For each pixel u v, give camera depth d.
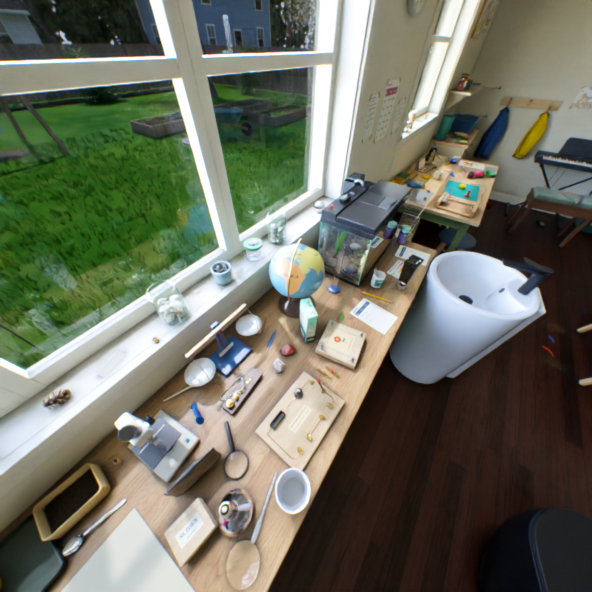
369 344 0.964
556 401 1.601
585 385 1.680
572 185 2.924
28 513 0.609
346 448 1.399
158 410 0.782
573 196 2.622
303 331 0.954
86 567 0.548
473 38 2.342
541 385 1.675
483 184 2.224
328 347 0.915
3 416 0.579
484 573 1.033
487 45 2.830
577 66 2.573
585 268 2.563
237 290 0.910
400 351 1.625
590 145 2.746
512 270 1.242
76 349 0.651
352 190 1.161
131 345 0.718
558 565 0.805
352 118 1.106
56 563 0.550
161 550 0.567
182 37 0.538
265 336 0.982
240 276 0.934
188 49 0.558
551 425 1.500
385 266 1.299
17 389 0.577
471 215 1.779
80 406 0.598
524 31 2.629
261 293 1.129
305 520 1.187
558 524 0.874
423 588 1.045
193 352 0.714
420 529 1.171
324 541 1.138
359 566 1.086
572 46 2.518
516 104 2.966
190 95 0.603
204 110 0.648
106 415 0.698
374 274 1.148
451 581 1.059
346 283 1.204
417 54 1.394
